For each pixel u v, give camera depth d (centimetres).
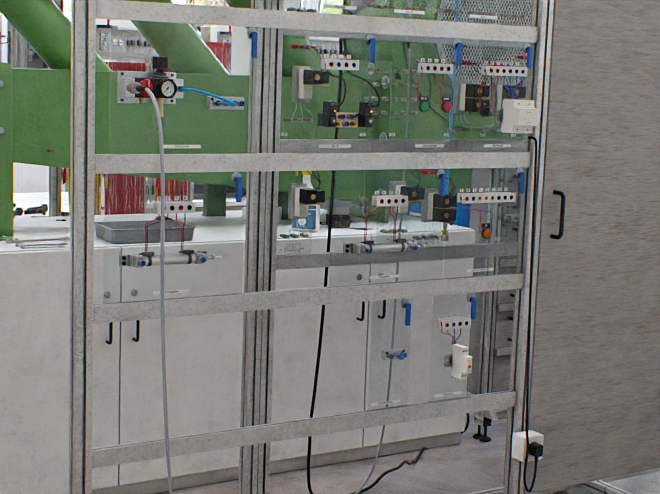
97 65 418.6
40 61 1243.6
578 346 339.4
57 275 381.2
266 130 332.3
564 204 323.4
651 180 345.1
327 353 439.2
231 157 275.2
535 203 324.7
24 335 378.3
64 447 390.8
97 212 488.9
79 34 251.4
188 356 409.6
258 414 344.0
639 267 347.6
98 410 395.1
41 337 381.4
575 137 327.6
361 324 445.2
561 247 330.7
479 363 483.8
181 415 411.4
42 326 381.0
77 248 257.9
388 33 292.6
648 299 351.4
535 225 325.1
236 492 416.3
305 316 431.9
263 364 342.5
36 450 385.9
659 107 342.6
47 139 403.0
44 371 383.5
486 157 313.9
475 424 507.7
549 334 333.0
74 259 259.0
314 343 435.6
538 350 331.7
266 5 326.8
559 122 323.8
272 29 328.8
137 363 400.1
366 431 453.4
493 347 481.7
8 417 379.4
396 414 310.5
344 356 443.3
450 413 319.9
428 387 466.0
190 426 413.9
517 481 334.8
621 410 352.2
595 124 330.7
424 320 460.3
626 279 345.5
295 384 433.8
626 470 356.9
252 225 334.2
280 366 429.4
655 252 350.1
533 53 319.0
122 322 395.1
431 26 298.9
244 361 341.9
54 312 382.4
